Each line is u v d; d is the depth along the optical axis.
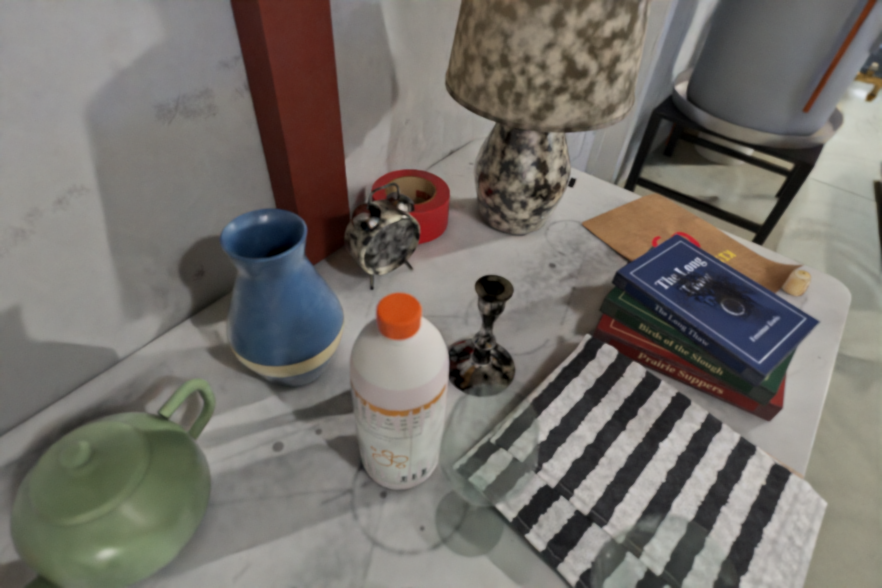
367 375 0.381
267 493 0.500
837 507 1.281
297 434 0.547
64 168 0.459
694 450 0.526
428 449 0.459
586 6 0.521
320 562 0.459
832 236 2.105
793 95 1.658
